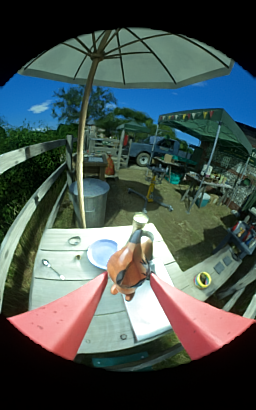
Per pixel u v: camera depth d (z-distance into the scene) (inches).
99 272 15.31
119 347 5.36
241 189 103.10
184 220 80.49
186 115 79.44
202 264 29.58
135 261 4.07
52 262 14.17
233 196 115.66
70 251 17.26
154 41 8.38
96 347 4.79
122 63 20.69
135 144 182.80
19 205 42.05
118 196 94.77
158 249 21.61
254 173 82.24
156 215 80.47
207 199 103.78
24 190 46.78
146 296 12.71
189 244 59.61
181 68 16.42
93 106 204.90
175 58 13.03
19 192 45.63
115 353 11.08
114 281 3.48
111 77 28.72
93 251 18.26
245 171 94.74
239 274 37.67
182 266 45.95
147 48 11.92
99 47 7.85
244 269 39.68
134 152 190.67
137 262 4.09
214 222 85.05
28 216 21.52
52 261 14.32
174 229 69.56
